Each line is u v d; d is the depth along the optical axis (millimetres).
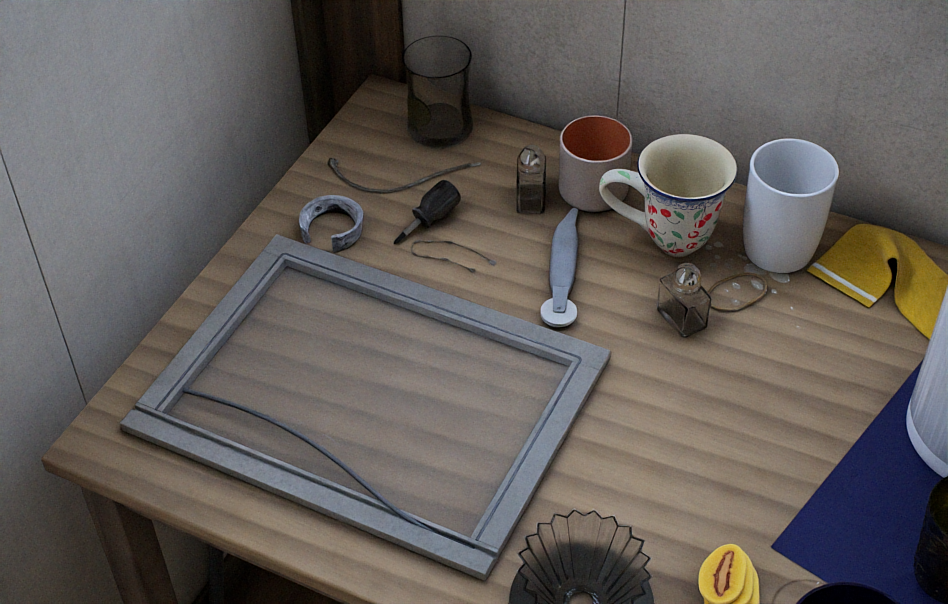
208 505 1338
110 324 1556
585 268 1541
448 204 1576
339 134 1701
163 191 1569
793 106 1539
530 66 1671
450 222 1594
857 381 1426
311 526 1320
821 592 1180
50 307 1444
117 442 1391
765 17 1478
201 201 1650
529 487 1331
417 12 1695
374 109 1732
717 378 1432
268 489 1345
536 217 1597
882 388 1419
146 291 1603
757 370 1438
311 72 1769
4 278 1361
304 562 1293
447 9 1670
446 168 1656
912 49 1425
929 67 1431
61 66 1338
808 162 1505
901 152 1516
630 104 1641
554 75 1664
